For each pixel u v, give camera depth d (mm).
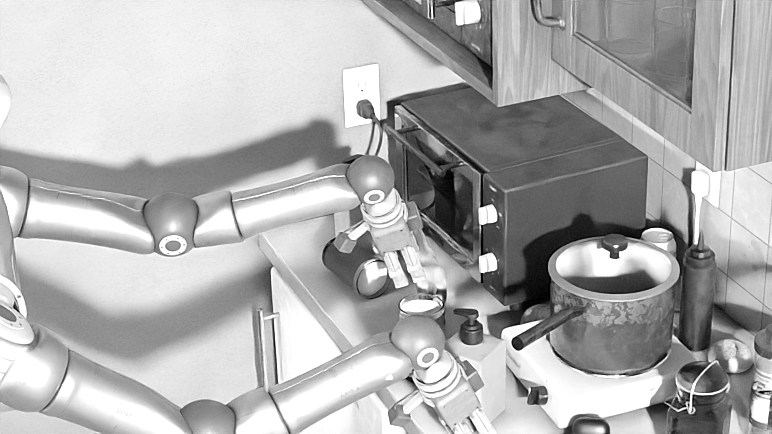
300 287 3017
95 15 2888
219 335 3256
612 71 2402
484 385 2378
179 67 2993
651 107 2320
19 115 2906
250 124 3097
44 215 2480
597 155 2867
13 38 2844
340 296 2965
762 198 2689
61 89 2918
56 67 2898
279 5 3023
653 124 2325
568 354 2610
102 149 2997
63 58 2896
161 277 3152
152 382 3238
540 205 2802
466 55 2707
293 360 3171
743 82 2161
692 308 2726
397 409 2360
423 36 2787
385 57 3154
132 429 2152
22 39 2851
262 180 3155
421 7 2825
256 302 3259
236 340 3276
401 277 2730
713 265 2702
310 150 3171
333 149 3190
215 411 2209
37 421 3169
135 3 2909
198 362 3262
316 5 3052
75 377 2106
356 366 2249
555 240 2846
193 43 2985
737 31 2123
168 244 2546
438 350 2271
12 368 2057
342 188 2551
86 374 2119
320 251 3114
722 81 2148
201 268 3179
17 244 3004
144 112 3001
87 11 2879
